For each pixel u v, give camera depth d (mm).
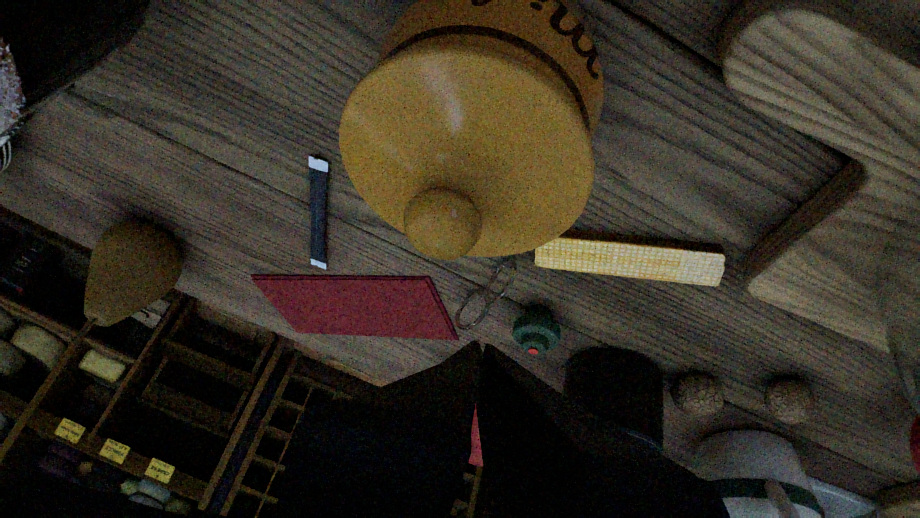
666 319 349
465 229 156
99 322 378
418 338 448
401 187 181
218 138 322
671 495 87
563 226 187
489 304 354
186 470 2197
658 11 205
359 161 184
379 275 391
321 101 281
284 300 448
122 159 361
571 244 306
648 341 372
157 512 88
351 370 2354
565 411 113
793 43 179
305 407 2231
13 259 1935
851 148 202
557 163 164
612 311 356
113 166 370
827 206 234
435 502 89
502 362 144
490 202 172
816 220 239
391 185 184
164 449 2203
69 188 407
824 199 238
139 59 288
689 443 475
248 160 330
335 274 404
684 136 244
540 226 186
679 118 238
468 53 147
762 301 313
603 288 341
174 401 2094
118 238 382
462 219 155
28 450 1776
